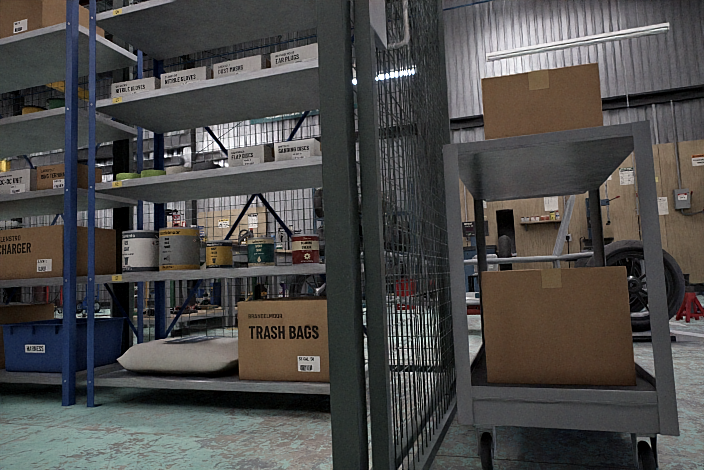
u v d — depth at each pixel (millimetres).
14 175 2445
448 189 1269
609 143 1211
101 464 1426
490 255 6081
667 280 3370
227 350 2042
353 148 910
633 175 8184
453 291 1247
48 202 2445
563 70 1255
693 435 1467
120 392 2380
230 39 2484
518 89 1281
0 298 11303
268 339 1920
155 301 2548
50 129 2502
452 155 1272
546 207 8572
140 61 2711
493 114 1293
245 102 2234
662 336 1097
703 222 7826
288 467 1346
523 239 8654
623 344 1269
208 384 1942
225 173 1986
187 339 2216
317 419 1791
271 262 2048
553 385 1297
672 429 1079
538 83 1268
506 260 3883
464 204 9017
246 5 2183
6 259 2387
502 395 1195
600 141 1188
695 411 1703
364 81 916
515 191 1893
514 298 1351
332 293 867
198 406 2050
